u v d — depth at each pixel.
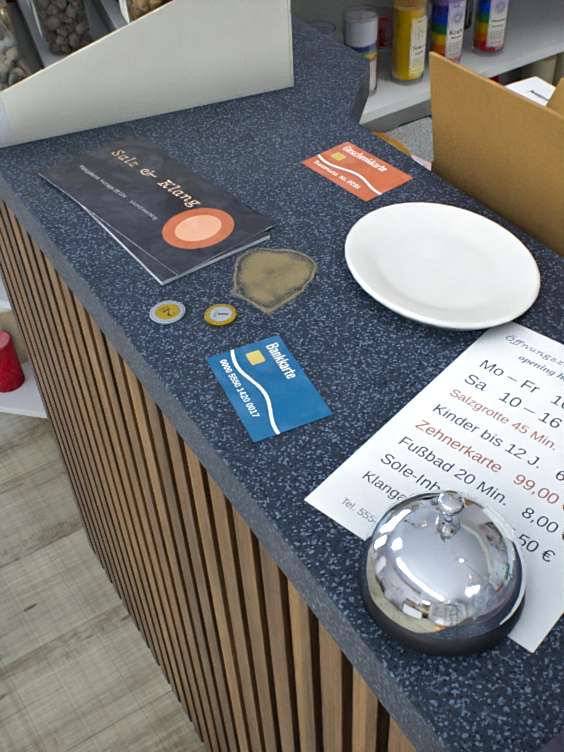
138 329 0.631
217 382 0.587
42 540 1.763
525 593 0.460
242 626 0.824
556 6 1.810
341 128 0.829
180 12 0.810
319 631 0.614
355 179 0.761
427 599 0.419
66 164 0.797
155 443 0.832
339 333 0.617
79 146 0.828
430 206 0.703
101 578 1.691
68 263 0.698
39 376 1.368
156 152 0.805
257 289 0.656
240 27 0.838
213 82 0.864
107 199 0.751
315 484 0.520
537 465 0.522
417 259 0.667
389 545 0.436
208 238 0.702
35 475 1.887
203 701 1.240
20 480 1.879
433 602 0.418
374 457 0.532
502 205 0.752
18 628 1.621
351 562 0.480
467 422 0.549
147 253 0.692
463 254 0.669
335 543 0.489
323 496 0.513
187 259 0.683
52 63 0.890
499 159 0.723
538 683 0.425
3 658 1.579
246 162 0.792
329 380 0.583
